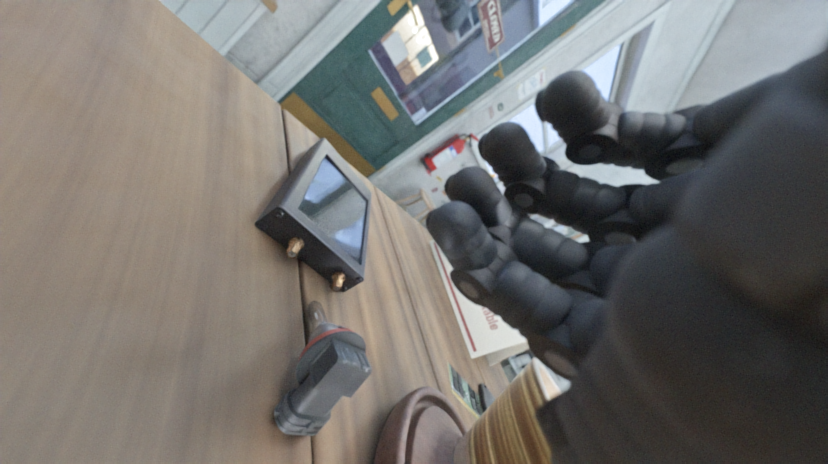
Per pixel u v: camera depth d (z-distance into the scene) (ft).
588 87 0.231
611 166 10.211
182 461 0.288
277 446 0.361
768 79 0.208
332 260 0.572
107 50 0.460
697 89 8.868
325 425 0.430
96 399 0.266
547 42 6.362
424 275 1.224
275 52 4.890
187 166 0.456
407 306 0.900
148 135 0.431
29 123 0.335
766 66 7.320
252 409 0.355
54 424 0.247
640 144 0.244
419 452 0.460
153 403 0.289
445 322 1.147
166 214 0.388
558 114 0.244
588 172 10.506
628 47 7.832
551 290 0.214
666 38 7.459
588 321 0.186
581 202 0.257
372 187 1.221
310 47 4.928
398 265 1.014
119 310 0.302
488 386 1.210
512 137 0.252
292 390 0.385
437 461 0.465
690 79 8.891
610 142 0.249
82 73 0.409
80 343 0.274
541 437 0.366
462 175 0.256
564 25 6.195
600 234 0.264
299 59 5.020
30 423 0.240
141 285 0.326
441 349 0.965
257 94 0.766
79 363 0.268
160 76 0.515
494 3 5.154
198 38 0.674
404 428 0.459
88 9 0.477
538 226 0.262
